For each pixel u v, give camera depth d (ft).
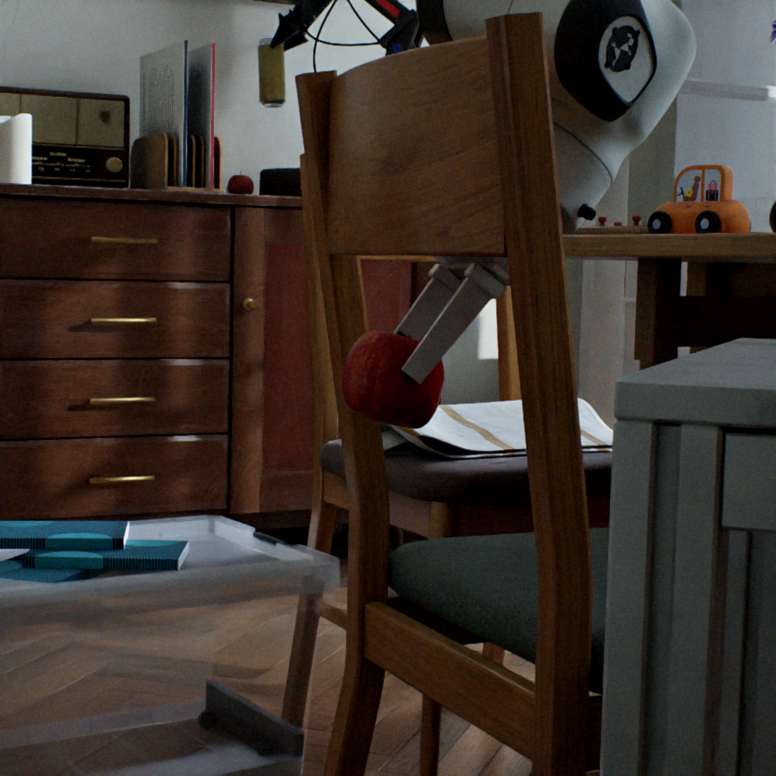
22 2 10.941
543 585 3.265
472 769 6.757
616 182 11.205
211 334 10.333
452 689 3.729
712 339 5.162
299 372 10.678
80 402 9.944
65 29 11.106
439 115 3.337
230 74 11.741
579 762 3.284
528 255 3.102
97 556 6.236
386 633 4.091
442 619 4.363
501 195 3.176
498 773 6.711
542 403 3.155
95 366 9.970
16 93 10.154
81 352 9.918
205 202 10.191
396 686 8.058
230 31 11.709
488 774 6.694
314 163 4.067
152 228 10.067
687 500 1.739
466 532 6.086
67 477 9.949
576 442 3.199
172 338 10.204
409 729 7.315
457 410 6.819
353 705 4.247
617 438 1.763
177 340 10.222
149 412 10.175
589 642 3.269
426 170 3.387
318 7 11.491
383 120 3.564
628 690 1.781
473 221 3.249
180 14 11.507
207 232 10.252
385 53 11.334
